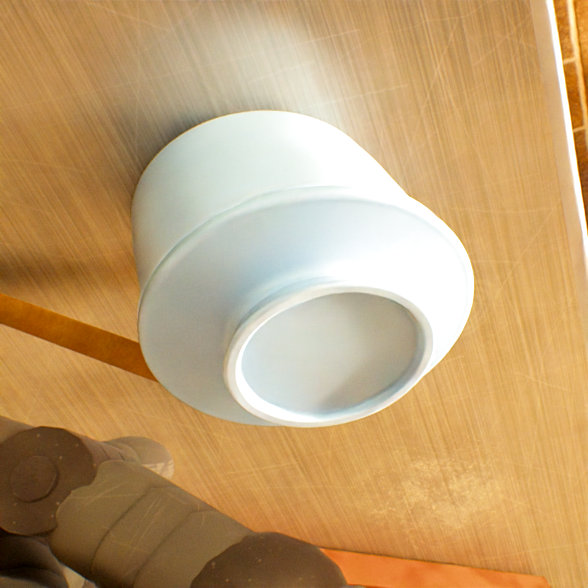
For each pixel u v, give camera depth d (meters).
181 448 0.504
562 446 0.576
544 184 0.449
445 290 0.343
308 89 0.392
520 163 0.439
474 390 0.528
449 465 0.563
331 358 0.327
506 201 0.451
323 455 0.533
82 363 0.454
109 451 0.143
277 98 0.391
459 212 0.448
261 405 0.330
